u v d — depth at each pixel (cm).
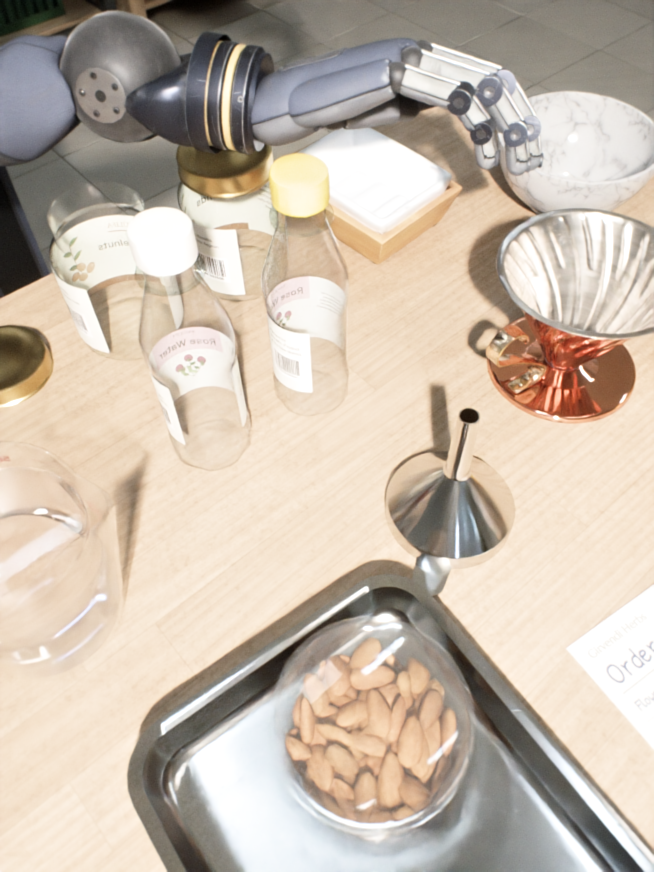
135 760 36.1
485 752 38.4
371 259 60.6
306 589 43.9
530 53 251.9
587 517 46.7
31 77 43.8
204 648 41.9
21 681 40.9
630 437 50.4
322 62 42.3
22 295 59.1
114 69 42.4
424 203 59.3
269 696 40.0
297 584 44.1
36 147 46.9
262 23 265.8
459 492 43.1
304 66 42.5
